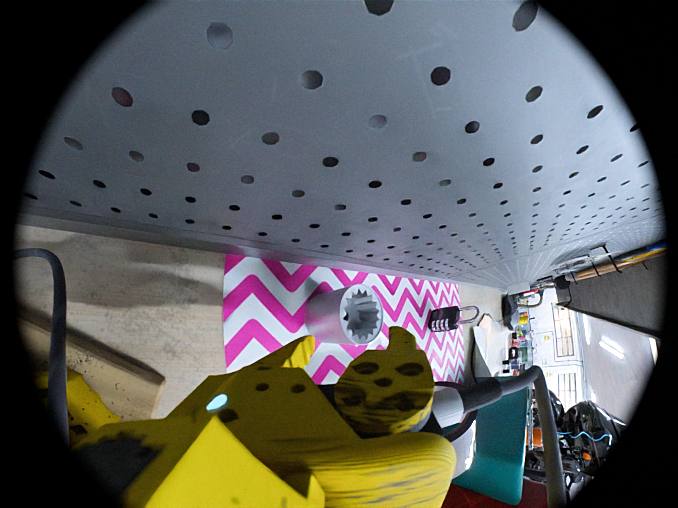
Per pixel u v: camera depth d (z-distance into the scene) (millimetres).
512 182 60
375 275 231
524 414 189
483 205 81
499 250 159
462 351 367
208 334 111
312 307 157
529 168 50
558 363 3781
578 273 370
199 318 110
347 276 203
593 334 2532
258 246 116
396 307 242
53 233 51
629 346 1295
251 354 126
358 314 166
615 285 492
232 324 124
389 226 104
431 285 319
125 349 71
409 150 52
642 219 75
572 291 1180
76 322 54
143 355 78
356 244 127
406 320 249
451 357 323
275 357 79
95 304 64
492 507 120
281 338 144
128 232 76
